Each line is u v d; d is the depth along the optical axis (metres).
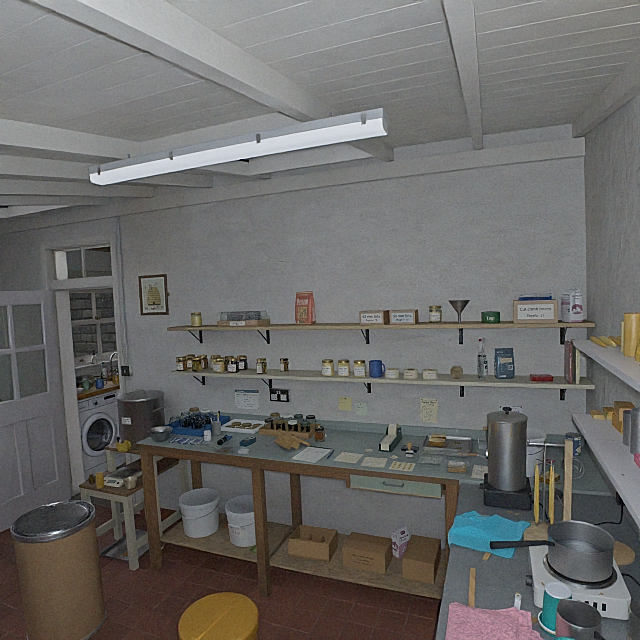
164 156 1.588
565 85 1.573
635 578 1.294
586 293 2.380
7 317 3.502
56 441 3.866
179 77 1.166
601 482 1.967
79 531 2.264
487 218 2.539
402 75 1.335
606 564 1.180
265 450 2.617
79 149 1.574
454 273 2.629
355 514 2.972
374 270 2.803
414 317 2.550
